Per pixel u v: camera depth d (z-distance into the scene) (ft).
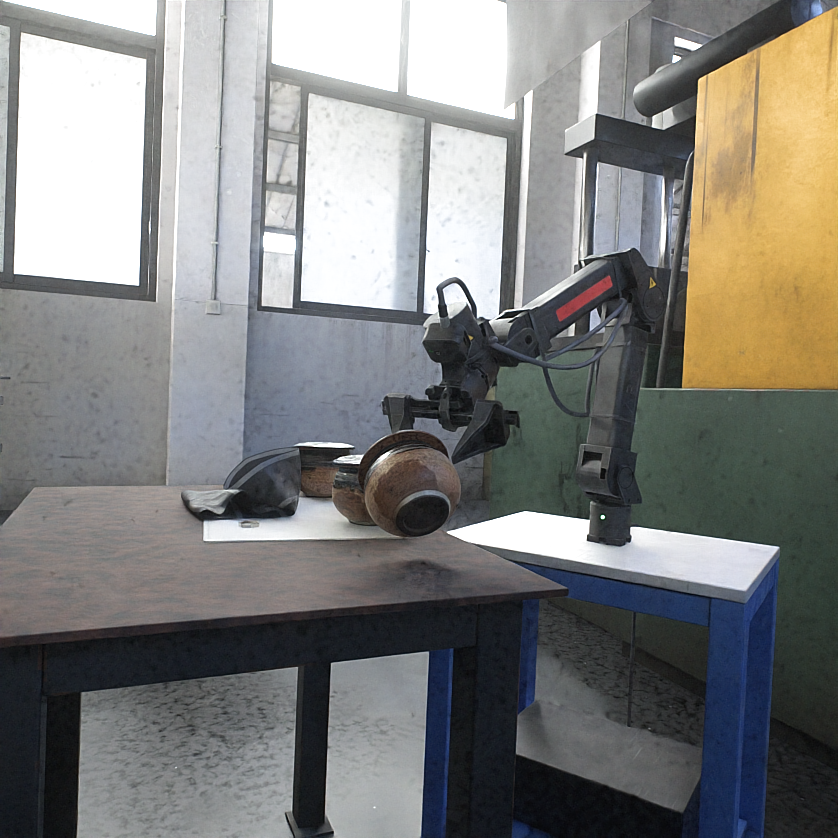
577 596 3.003
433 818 3.406
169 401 14.401
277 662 1.872
